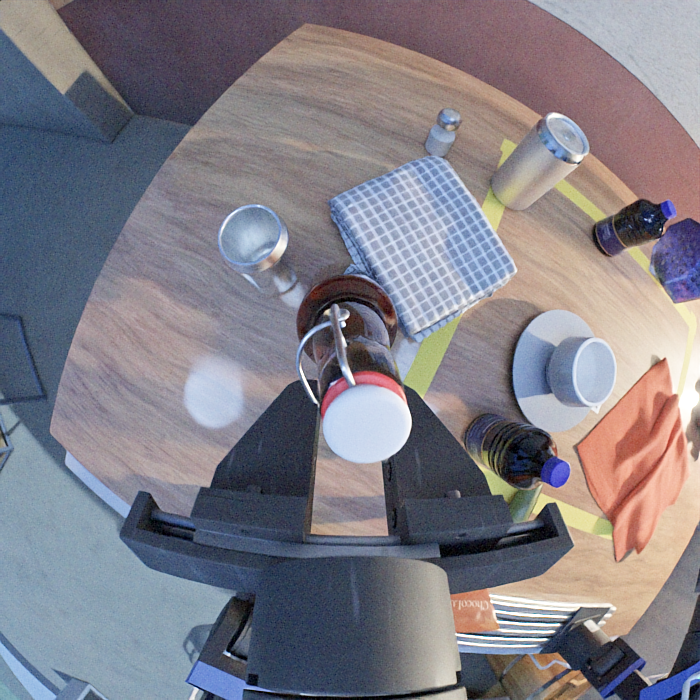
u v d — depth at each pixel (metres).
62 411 0.361
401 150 0.390
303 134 0.387
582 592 0.378
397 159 0.389
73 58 0.510
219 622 0.192
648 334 0.396
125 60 0.644
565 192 0.398
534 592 0.375
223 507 0.085
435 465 0.114
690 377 0.400
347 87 0.392
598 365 0.334
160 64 0.678
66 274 1.076
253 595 0.247
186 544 0.077
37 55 0.318
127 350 0.369
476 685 1.065
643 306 0.397
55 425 0.360
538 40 0.283
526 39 0.296
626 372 0.392
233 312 0.376
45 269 1.071
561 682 0.484
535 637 0.350
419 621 0.054
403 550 0.084
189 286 0.375
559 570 0.378
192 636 1.035
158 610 1.034
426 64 0.399
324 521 0.371
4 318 0.927
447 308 0.323
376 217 0.315
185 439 0.369
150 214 0.376
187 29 0.495
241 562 0.075
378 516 0.373
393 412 0.091
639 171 0.392
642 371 0.393
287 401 0.142
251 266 0.270
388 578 0.063
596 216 0.399
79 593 1.008
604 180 0.404
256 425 0.127
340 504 0.372
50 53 0.374
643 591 0.383
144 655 1.006
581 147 0.240
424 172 0.319
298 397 0.144
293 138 0.386
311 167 0.385
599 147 0.422
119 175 1.099
